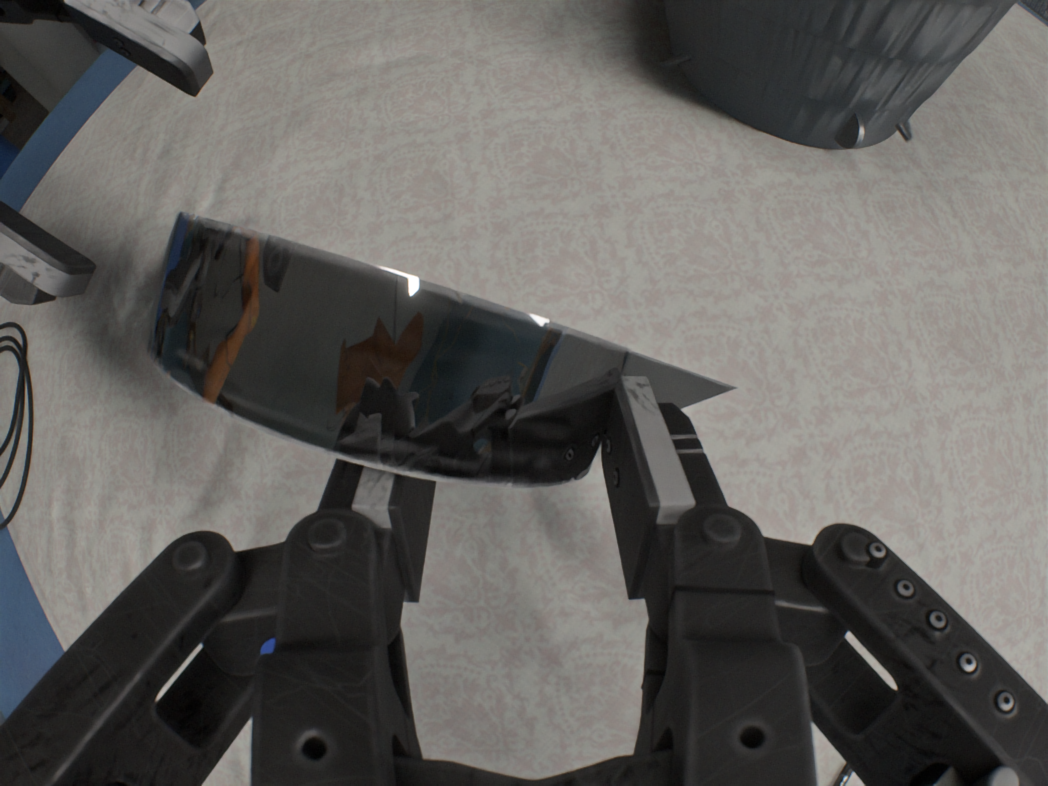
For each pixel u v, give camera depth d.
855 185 0.267
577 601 0.226
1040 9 0.299
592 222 0.280
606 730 0.206
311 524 0.065
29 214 0.390
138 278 0.321
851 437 0.229
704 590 0.057
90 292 0.328
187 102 0.378
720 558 0.062
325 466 0.260
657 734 0.050
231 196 0.327
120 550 0.261
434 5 0.361
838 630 0.060
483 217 0.289
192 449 0.273
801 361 0.243
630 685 0.211
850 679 0.062
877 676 0.062
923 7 0.144
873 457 0.225
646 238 0.273
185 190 0.339
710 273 0.263
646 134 0.293
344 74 0.348
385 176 0.308
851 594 0.055
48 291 0.073
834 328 0.246
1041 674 0.169
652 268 0.267
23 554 0.271
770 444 0.235
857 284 0.250
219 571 0.057
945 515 0.210
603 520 0.235
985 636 0.186
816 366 0.242
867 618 0.052
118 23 0.067
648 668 0.068
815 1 0.169
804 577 0.063
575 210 0.283
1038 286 0.233
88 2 0.062
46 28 1.328
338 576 0.058
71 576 0.261
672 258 0.268
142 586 0.052
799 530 0.221
